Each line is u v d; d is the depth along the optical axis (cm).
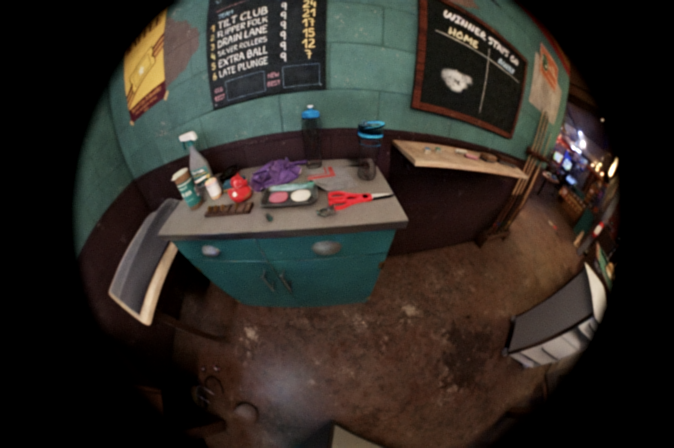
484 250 139.0
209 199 50.1
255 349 75.3
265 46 33.5
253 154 64.6
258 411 40.1
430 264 131.4
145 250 38.4
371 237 51.3
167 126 40.4
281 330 89.1
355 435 33.0
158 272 37.5
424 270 127.2
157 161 49.1
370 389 61.2
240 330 83.2
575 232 139.0
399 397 54.8
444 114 58.9
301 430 35.0
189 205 43.0
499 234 133.1
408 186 89.0
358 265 62.7
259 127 57.0
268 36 30.7
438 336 84.3
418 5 22.8
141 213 56.5
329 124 61.6
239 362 65.0
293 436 29.9
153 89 23.2
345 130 64.3
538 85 33.4
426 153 58.4
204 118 46.5
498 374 45.6
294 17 27.0
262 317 94.1
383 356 78.3
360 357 78.5
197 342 64.9
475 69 41.0
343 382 65.3
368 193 51.1
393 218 44.4
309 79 46.8
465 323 87.5
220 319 85.4
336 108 57.2
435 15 25.0
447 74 45.6
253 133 58.1
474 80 45.3
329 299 88.1
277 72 42.4
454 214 112.6
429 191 93.4
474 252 138.1
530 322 50.9
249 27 25.3
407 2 22.8
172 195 66.4
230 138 56.7
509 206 110.6
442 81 48.3
